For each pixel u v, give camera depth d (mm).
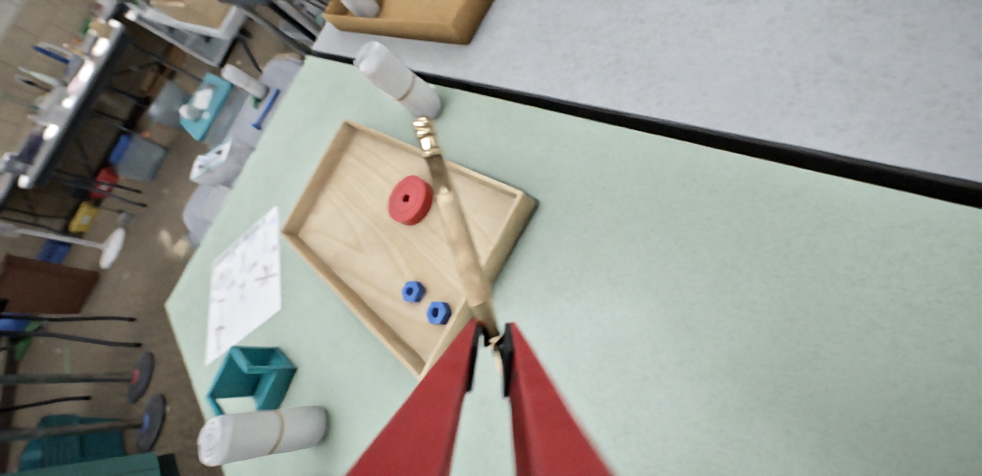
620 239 313
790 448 221
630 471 258
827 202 248
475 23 497
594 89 374
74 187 4517
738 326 252
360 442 389
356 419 401
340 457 396
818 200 251
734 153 287
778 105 282
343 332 455
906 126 239
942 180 225
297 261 556
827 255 239
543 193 367
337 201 541
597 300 307
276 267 580
